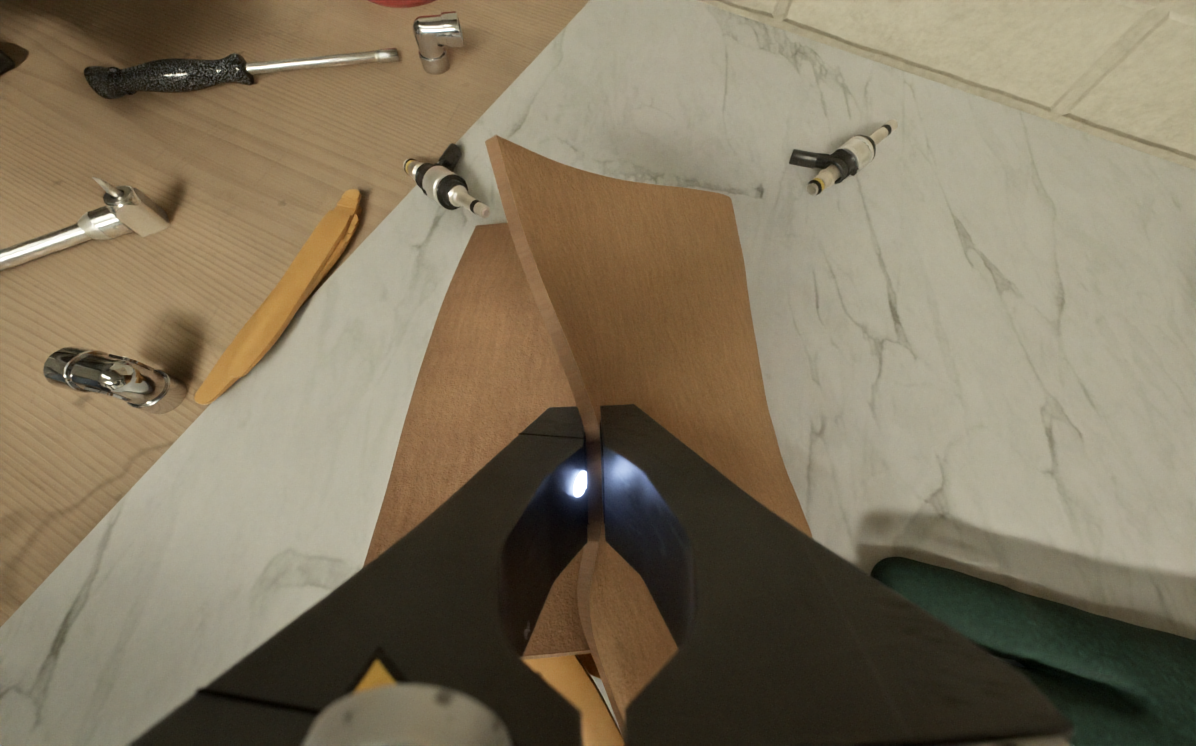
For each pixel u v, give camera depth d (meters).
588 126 0.302
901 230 0.279
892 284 0.262
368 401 0.218
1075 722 0.150
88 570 0.184
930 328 0.251
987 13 0.303
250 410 0.213
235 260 0.250
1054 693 0.156
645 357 0.144
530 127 0.299
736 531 0.067
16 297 0.234
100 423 0.211
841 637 0.050
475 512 0.072
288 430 0.211
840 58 0.345
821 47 0.350
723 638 0.050
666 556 0.077
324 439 0.210
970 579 0.178
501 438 0.174
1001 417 0.231
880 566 0.187
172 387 0.211
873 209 0.284
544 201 0.110
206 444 0.206
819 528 0.205
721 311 0.176
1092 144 0.320
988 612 0.170
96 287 0.239
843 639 0.050
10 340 0.225
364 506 0.199
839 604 0.054
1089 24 0.287
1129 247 0.282
